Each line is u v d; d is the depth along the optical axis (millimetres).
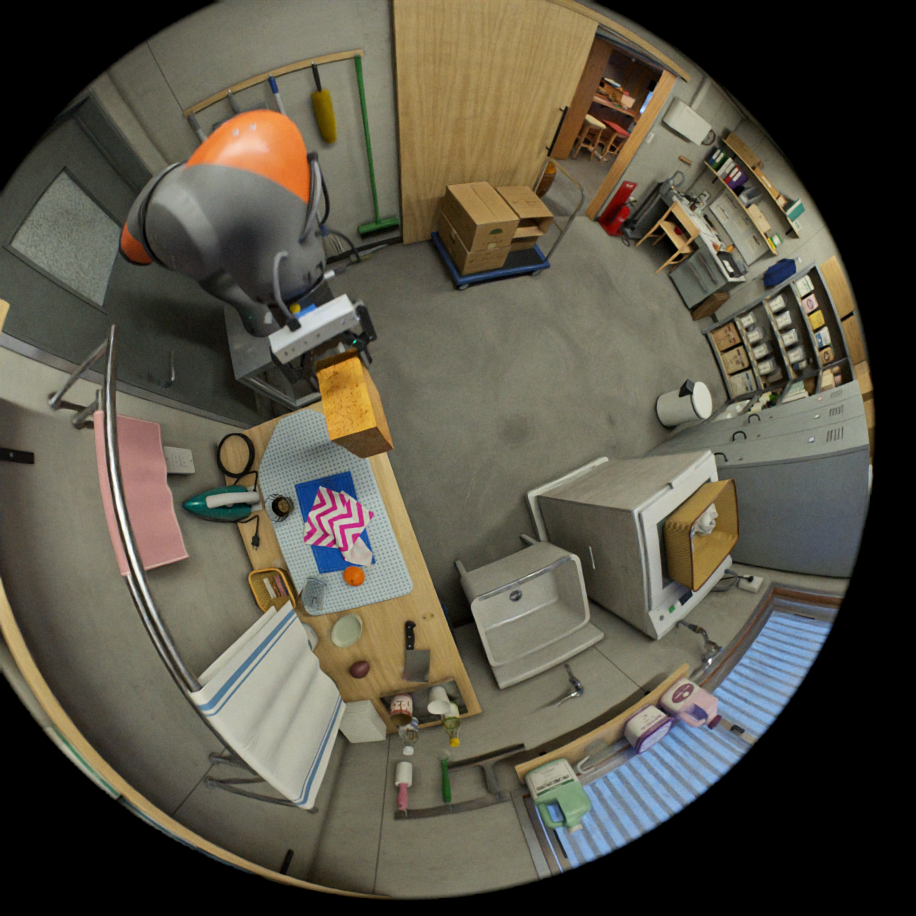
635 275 1884
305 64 426
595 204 1794
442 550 1633
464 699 740
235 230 172
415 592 807
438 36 352
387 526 773
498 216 1249
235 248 190
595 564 1048
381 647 781
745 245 926
